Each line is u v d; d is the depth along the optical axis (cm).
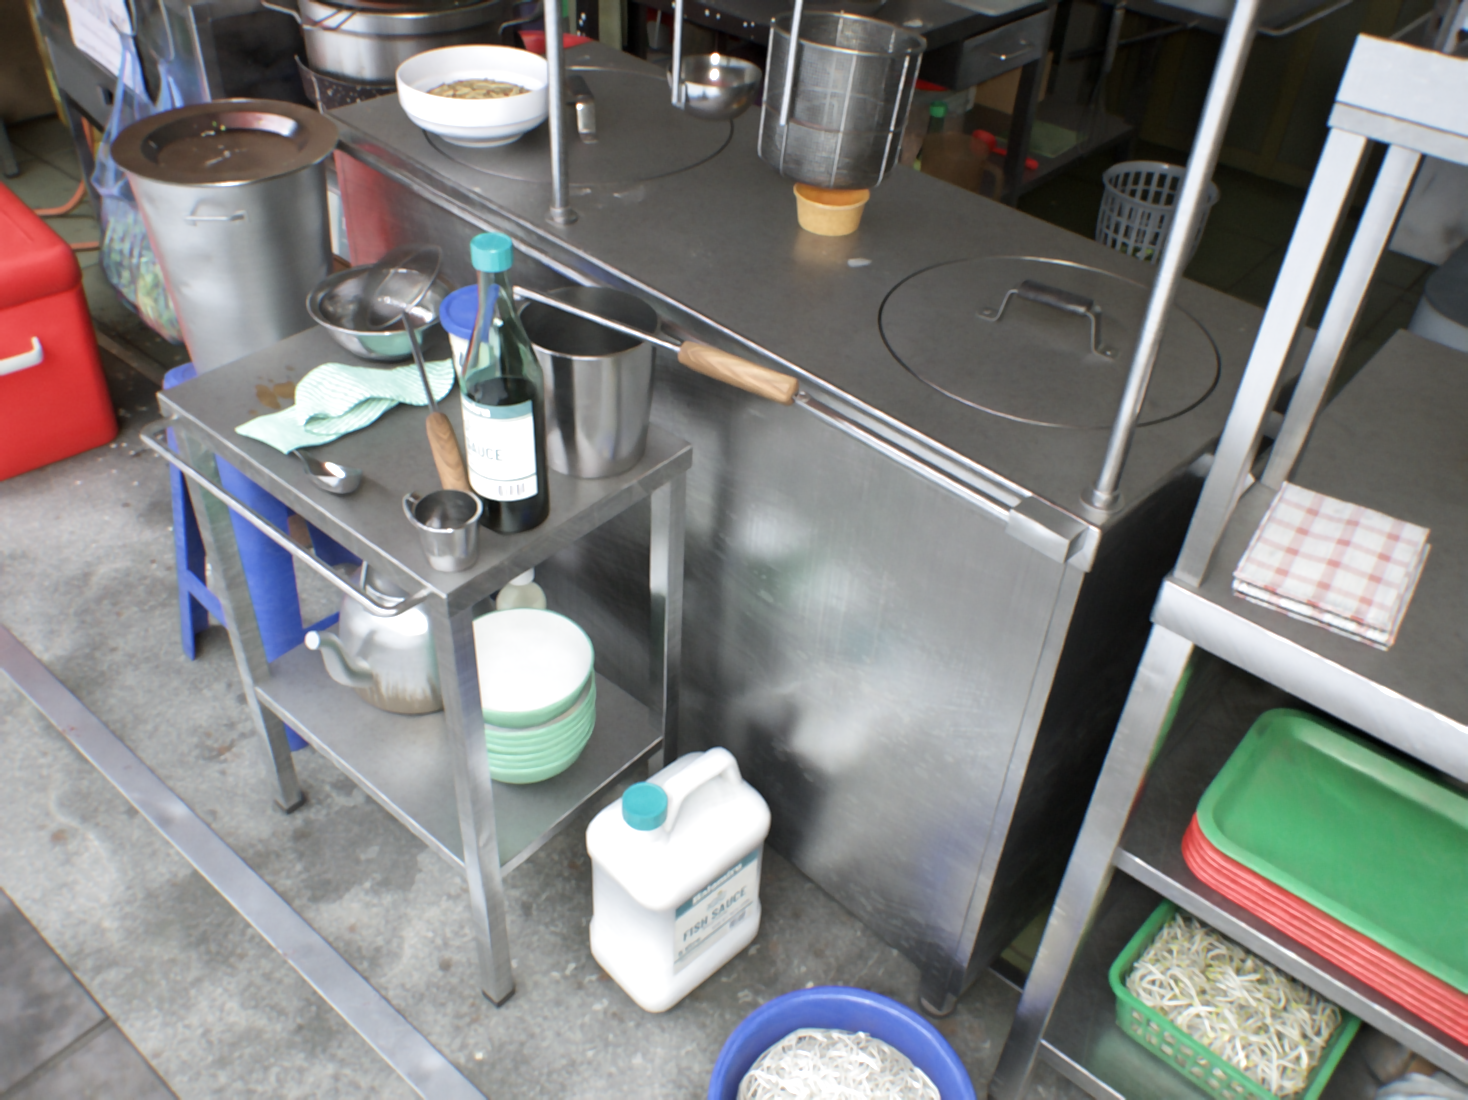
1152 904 137.0
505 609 136.4
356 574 143.1
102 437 218.3
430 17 159.0
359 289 132.6
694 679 143.8
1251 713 122.2
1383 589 85.8
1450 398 109.2
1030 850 125.5
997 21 220.2
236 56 179.0
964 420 103.1
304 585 194.0
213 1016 139.2
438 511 105.2
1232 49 73.6
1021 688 106.4
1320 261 72.3
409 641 137.7
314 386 120.3
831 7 198.8
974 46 217.2
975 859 121.1
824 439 110.5
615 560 144.9
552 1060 137.0
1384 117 66.4
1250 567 87.1
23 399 205.3
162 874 153.0
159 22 184.2
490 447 101.9
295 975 143.4
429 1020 140.0
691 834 131.5
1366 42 65.4
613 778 138.5
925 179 140.1
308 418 116.3
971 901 124.5
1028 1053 126.2
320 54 164.9
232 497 112.1
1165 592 88.9
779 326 113.5
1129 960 123.2
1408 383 110.8
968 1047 140.4
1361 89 66.5
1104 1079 121.3
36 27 288.6
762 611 128.5
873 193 136.6
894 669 117.4
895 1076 130.9
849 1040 134.5
